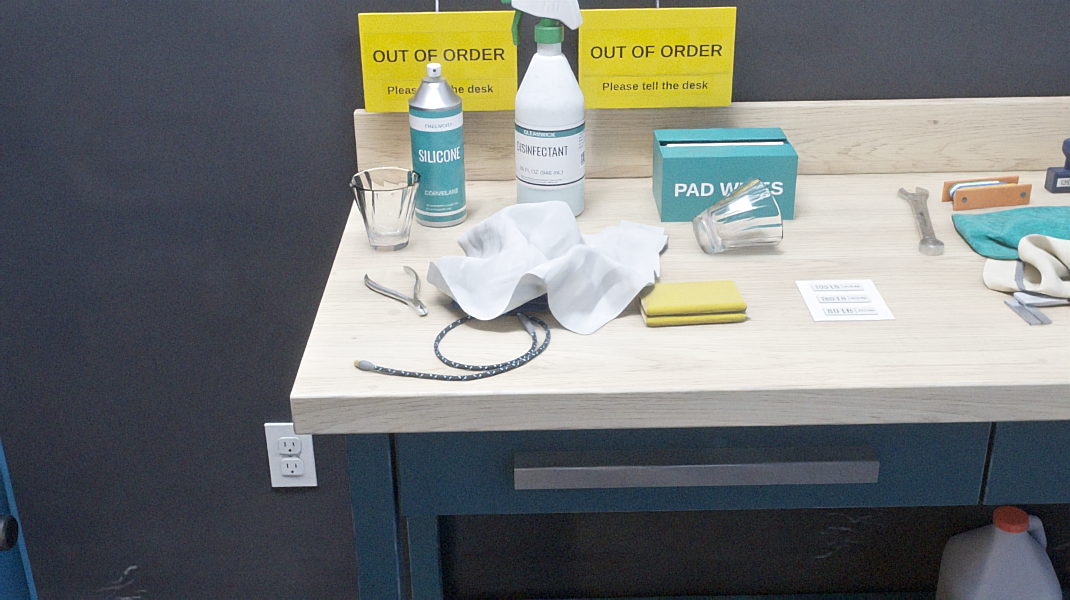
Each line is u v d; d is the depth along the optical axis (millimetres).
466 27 1578
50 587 2013
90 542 1976
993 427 1268
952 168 1697
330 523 1966
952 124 1670
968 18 1634
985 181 1592
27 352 1829
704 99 1623
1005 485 1291
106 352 1831
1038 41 1648
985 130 1674
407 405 1178
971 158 1691
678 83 1613
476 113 1656
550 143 1509
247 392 1862
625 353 1238
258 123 1684
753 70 1660
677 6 1623
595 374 1200
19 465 1913
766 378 1188
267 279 1783
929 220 1525
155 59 1644
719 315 1291
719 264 1432
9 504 1944
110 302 1796
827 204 1599
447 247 1489
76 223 1743
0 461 1910
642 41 1588
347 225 1558
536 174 1530
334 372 1212
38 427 1884
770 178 1529
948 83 1671
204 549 1984
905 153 1687
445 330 1281
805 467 1243
